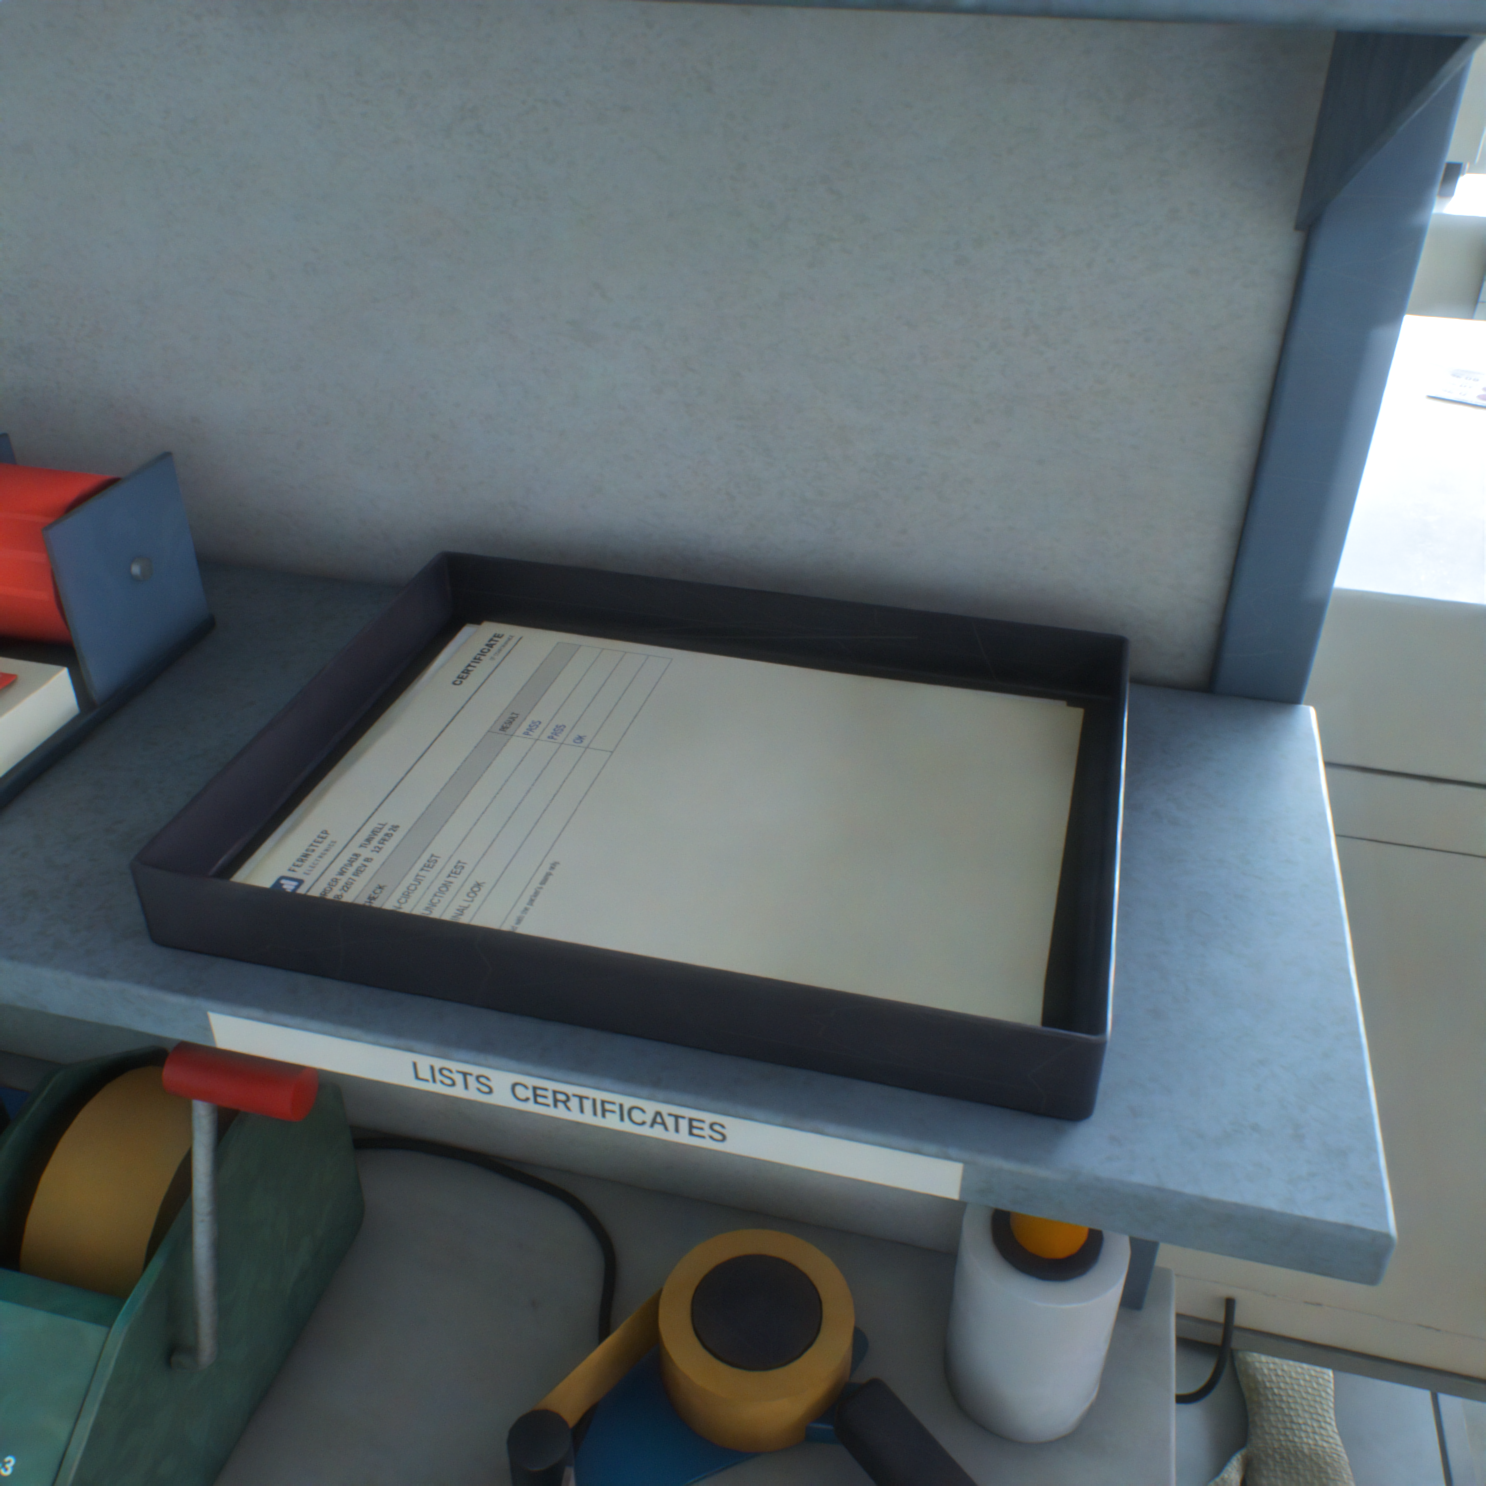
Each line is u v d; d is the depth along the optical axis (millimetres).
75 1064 792
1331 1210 402
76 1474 645
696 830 536
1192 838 547
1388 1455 1406
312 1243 844
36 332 705
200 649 660
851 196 576
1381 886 836
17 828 544
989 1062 422
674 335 625
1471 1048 882
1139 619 643
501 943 445
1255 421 584
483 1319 864
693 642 662
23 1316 676
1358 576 761
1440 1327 1017
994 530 637
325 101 608
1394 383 1022
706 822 540
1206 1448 1410
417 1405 817
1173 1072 445
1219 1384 1468
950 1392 828
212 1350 698
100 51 620
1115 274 567
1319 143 495
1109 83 531
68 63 627
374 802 548
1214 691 640
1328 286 539
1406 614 745
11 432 742
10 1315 677
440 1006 466
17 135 651
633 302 622
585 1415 804
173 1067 651
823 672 635
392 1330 857
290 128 618
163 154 639
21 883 516
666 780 563
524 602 674
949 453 623
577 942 482
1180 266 559
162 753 588
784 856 523
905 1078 434
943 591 659
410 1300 875
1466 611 737
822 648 647
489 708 606
